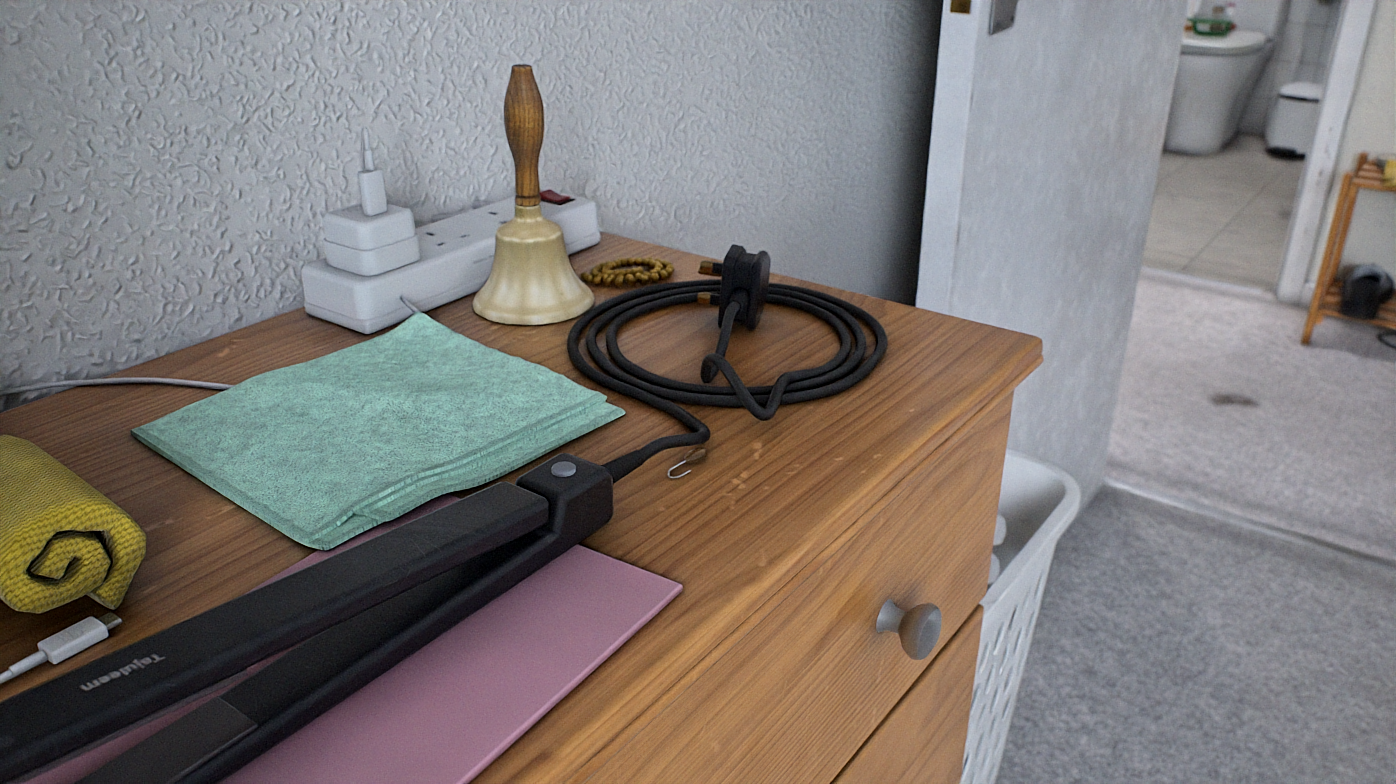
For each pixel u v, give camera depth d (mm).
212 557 500
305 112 768
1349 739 1581
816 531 523
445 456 567
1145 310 3036
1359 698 1658
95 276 679
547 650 437
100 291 684
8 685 424
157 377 667
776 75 1234
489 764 387
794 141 1301
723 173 1199
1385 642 1774
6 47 608
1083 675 1701
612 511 516
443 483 543
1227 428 2423
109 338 697
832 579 565
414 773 379
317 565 413
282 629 376
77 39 636
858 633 614
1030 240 1455
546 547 482
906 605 667
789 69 1252
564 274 755
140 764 364
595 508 504
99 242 676
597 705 415
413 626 430
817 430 611
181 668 351
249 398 624
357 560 418
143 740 393
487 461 570
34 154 633
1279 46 4735
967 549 736
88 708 330
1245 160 4480
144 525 523
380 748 390
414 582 421
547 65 944
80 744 326
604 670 433
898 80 1475
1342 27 2791
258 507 530
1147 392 2581
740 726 521
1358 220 2920
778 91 1245
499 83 905
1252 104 4872
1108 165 1654
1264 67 4795
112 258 685
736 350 706
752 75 1196
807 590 544
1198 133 4493
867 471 571
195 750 369
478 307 756
